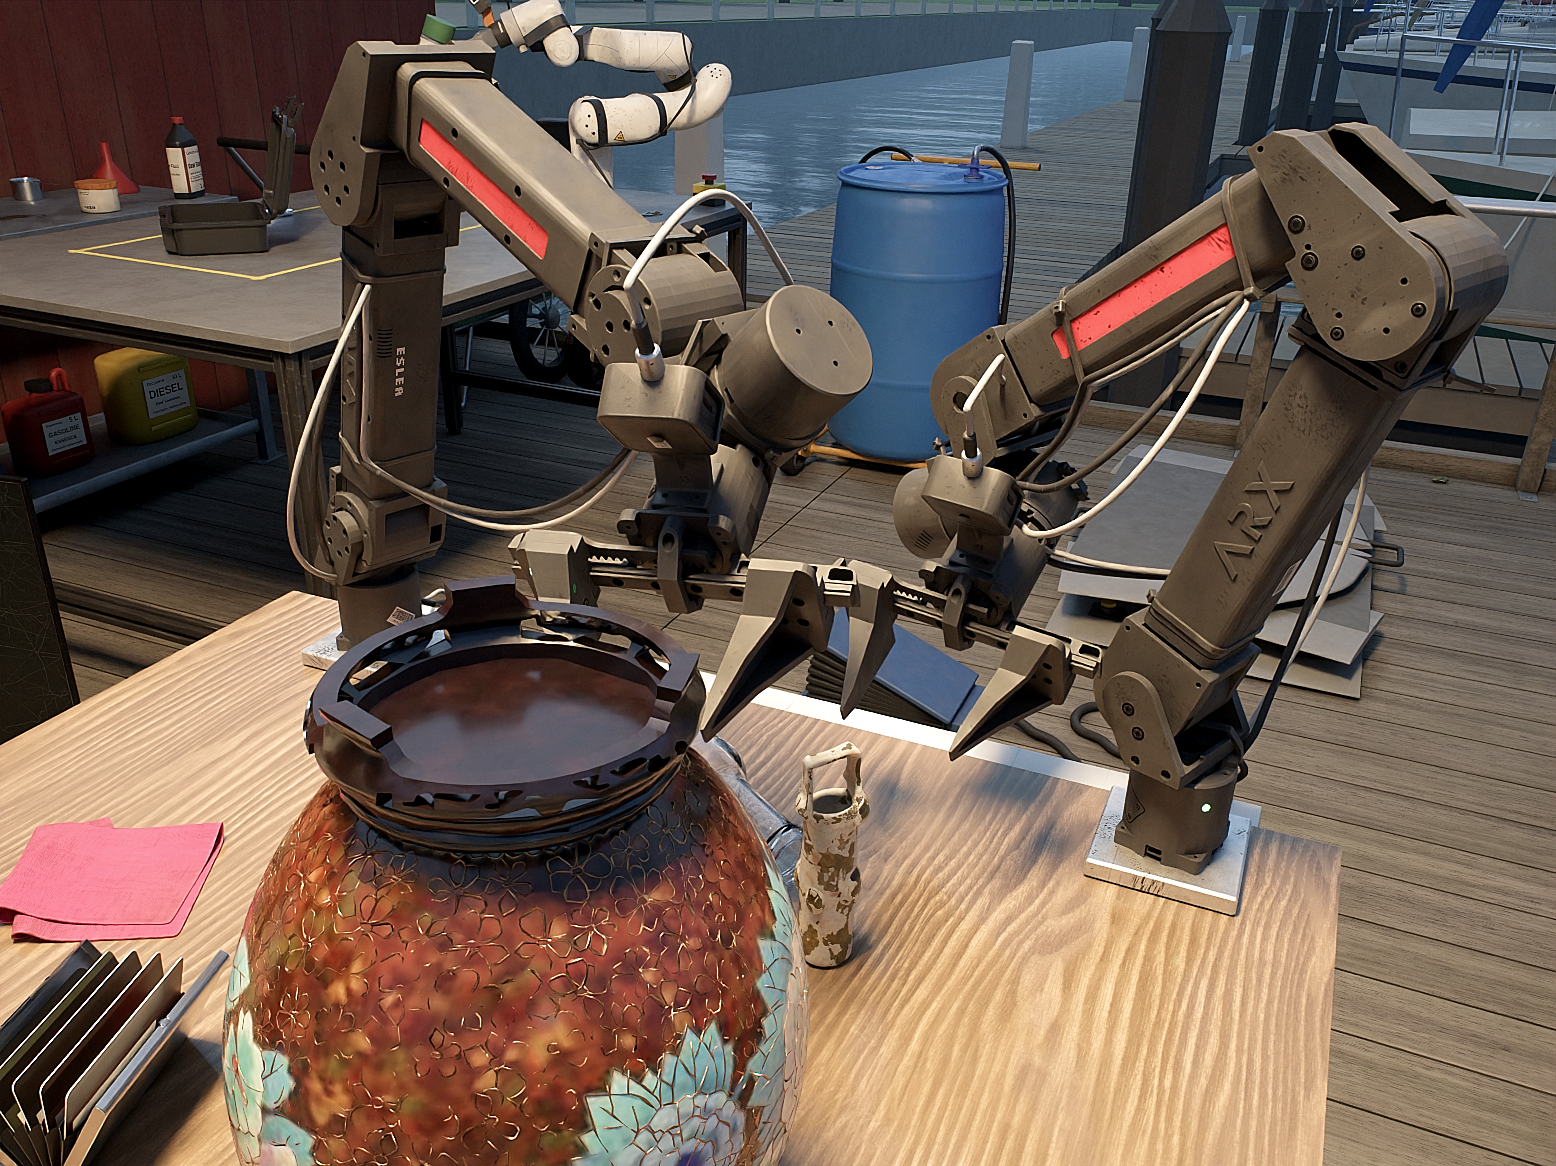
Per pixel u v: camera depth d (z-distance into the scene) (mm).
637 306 529
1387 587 3394
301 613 1076
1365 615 3010
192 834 784
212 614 3078
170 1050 611
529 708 456
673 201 3591
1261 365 4244
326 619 1067
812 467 4126
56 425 3541
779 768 881
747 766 882
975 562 752
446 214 819
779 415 611
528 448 4221
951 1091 628
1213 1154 598
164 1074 626
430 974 386
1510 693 2891
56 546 3413
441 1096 383
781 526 3670
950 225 3646
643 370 549
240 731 907
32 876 738
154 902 736
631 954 400
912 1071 639
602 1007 393
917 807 844
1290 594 3026
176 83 4078
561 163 712
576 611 484
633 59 2947
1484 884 2264
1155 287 674
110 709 930
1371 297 579
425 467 924
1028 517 776
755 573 569
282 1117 402
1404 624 3195
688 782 450
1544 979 2049
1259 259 629
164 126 4066
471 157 711
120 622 2614
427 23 2855
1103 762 2586
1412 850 2347
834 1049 650
